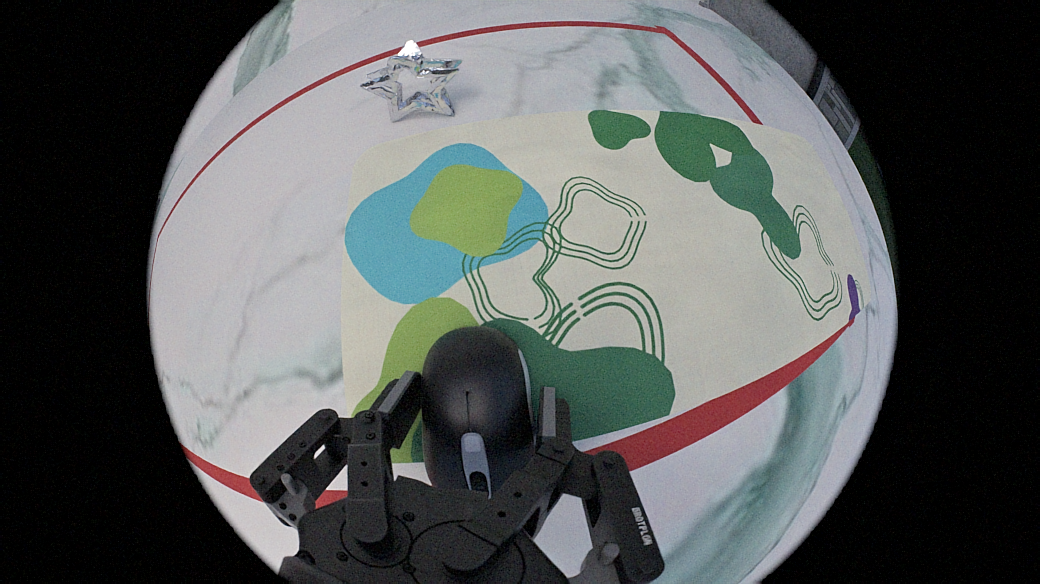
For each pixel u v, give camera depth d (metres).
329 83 0.282
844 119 1.120
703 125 0.242
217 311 0.186
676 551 0.131
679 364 0.173
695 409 0.165
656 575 0.052
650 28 0.324
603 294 0.187
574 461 0.107
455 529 0.065
